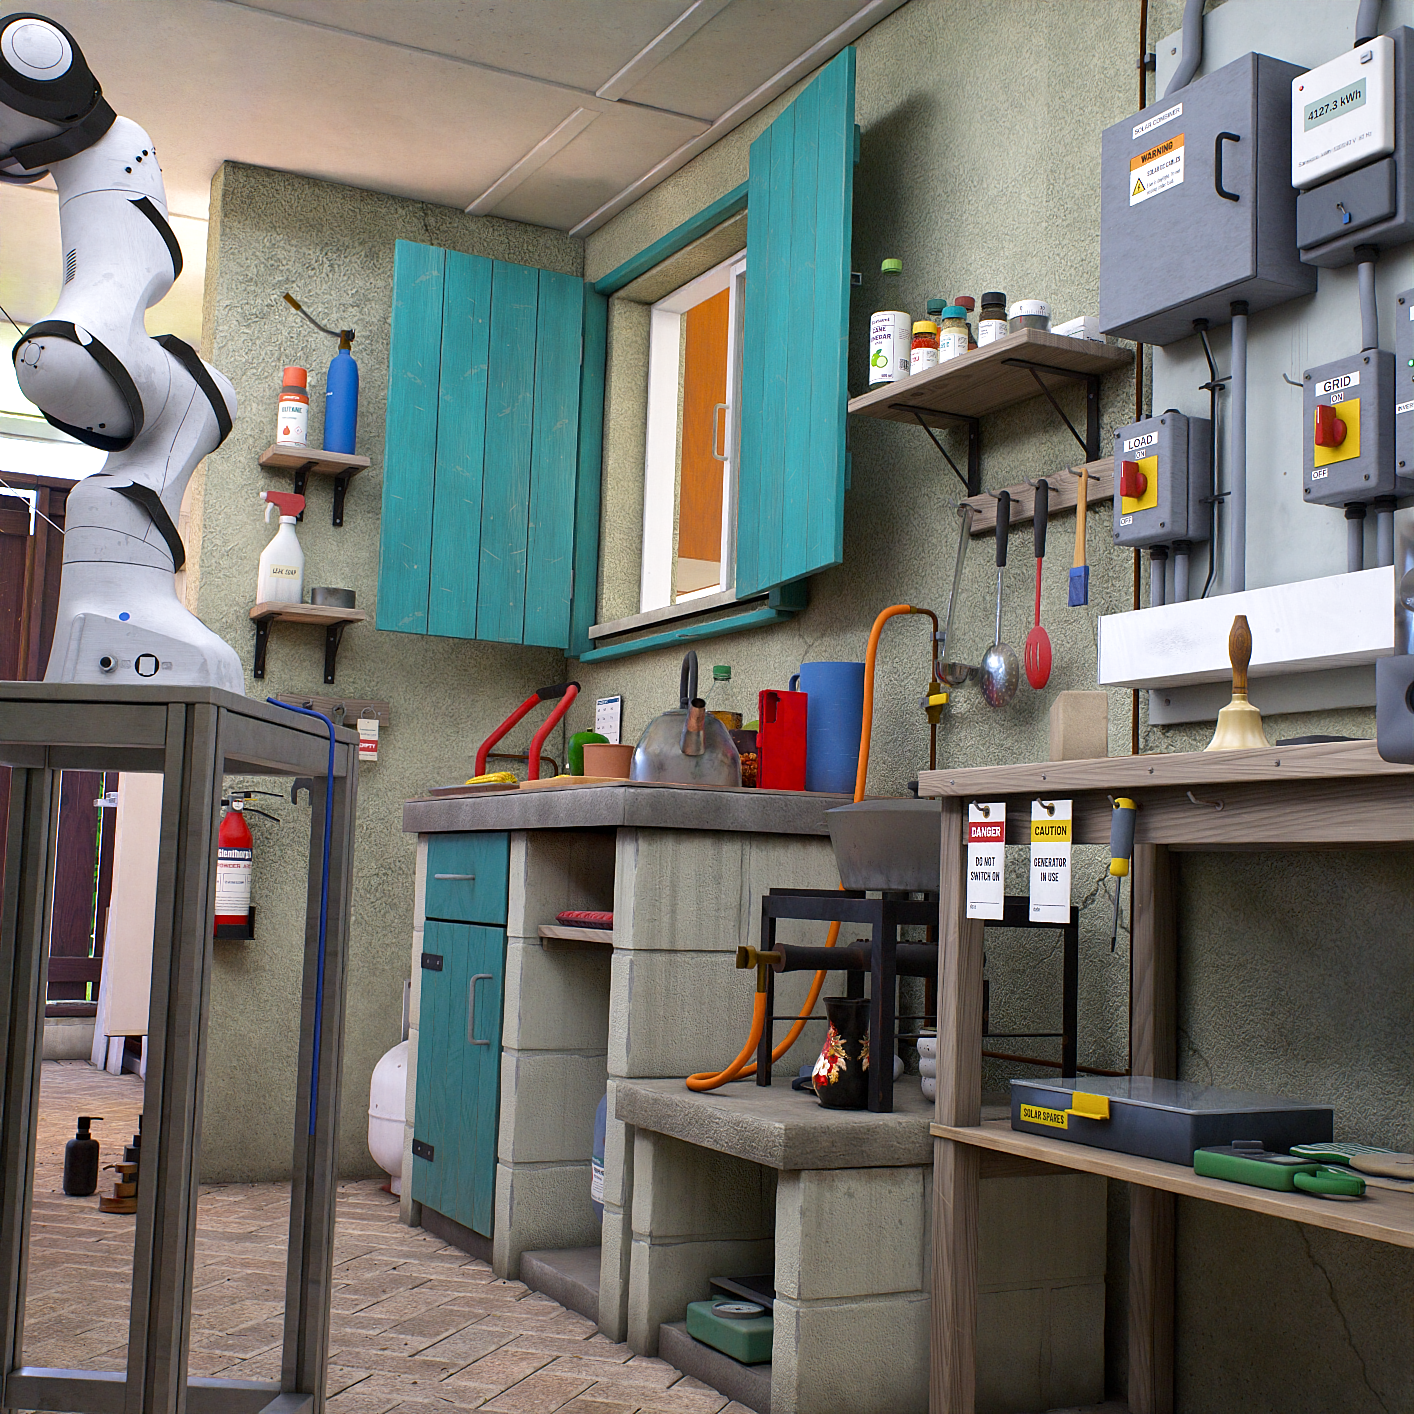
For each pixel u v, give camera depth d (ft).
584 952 10.933
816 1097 8.777
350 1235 11.777
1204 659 7.869
